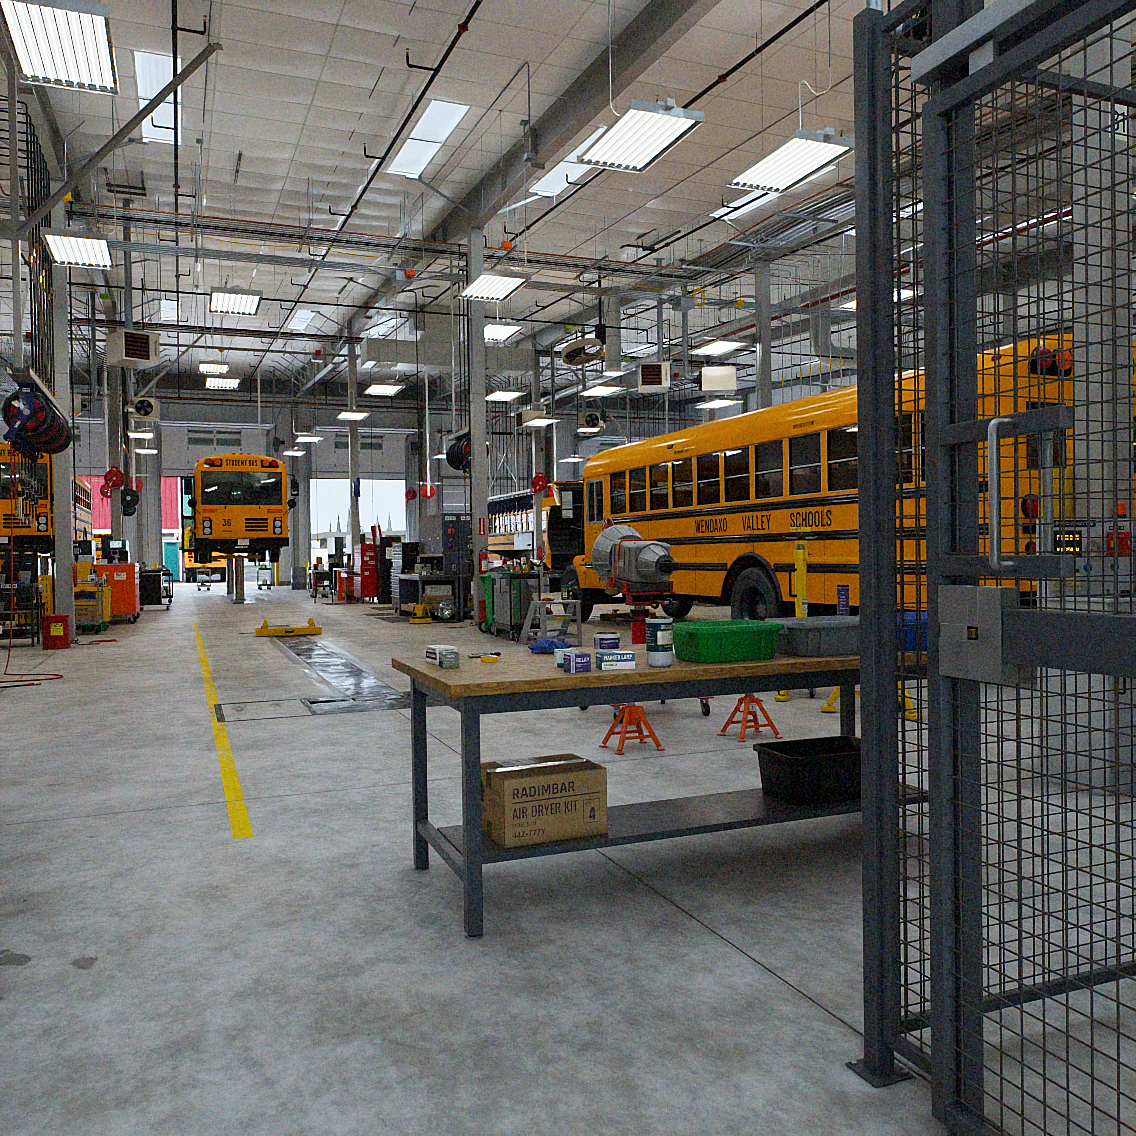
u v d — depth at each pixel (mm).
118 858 3947
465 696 2982
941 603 1937
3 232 10506
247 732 6775
